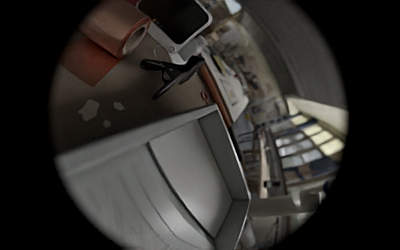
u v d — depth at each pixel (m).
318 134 2.256
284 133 3.994
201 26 0.189
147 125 0.077
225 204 0.187
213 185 0.182
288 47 2.217
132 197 0.062
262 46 5.647
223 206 0.178
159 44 0.228
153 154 0.122
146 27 0.112
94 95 0.086
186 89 0.255
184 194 0.125
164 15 0.167
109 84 0.106
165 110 0.179
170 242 0.056
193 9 0.157
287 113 5.998
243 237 0.138
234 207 0.187
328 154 1.203
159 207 0.077
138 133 0.066
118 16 0.061
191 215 0.122
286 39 2.027
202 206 0.138
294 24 1.184
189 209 0.117
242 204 0.186
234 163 0.197
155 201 0.078
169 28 0.194
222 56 7.562
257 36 5.482
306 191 0.166
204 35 2.053
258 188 0.863
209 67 0.629
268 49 5.301
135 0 0.125
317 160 1.420
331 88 0.987
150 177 0.089
